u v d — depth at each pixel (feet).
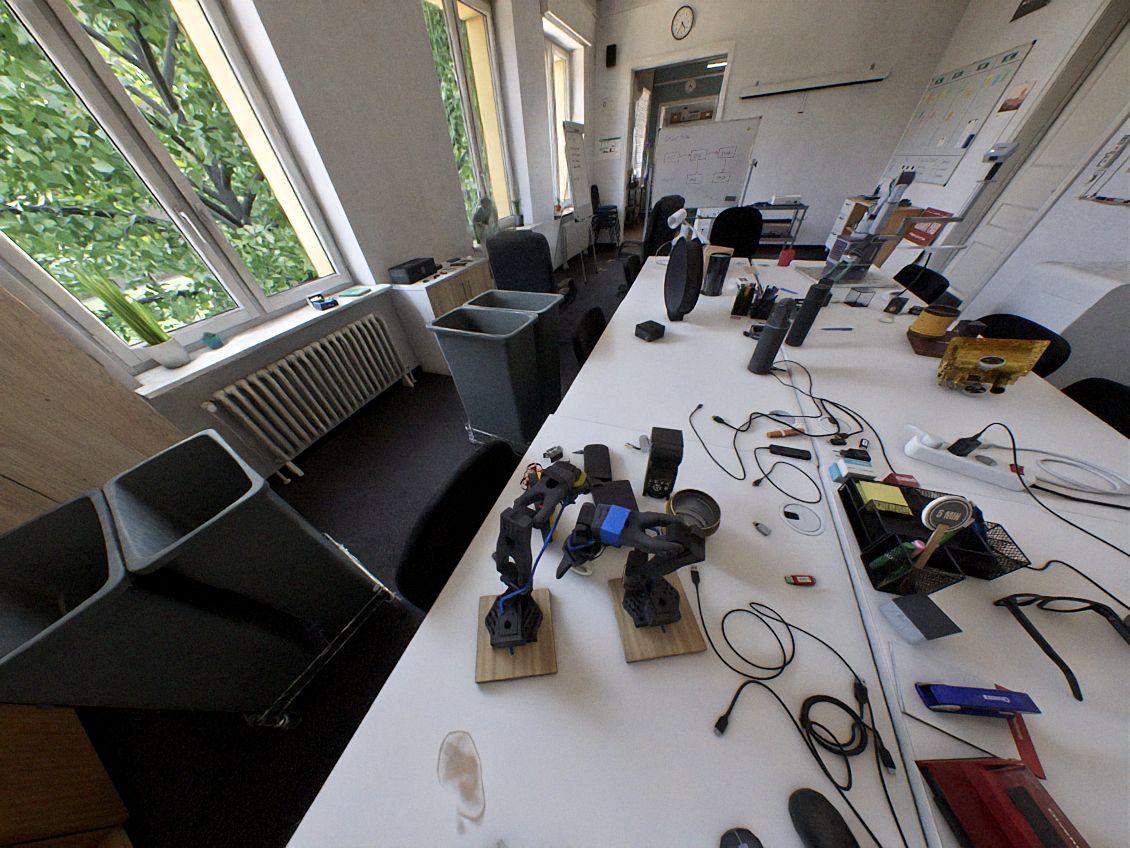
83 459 3.275
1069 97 6.891
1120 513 1.952
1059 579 1.683
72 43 3.565
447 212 8.978
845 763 1.297
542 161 12.983
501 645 1.619
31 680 1.625
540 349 5.099
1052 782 1.152
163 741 3.318
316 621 3.237
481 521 2.652
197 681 2.379
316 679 3.689
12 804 2.289
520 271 7.293
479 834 1.248
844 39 11.921
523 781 1.357
